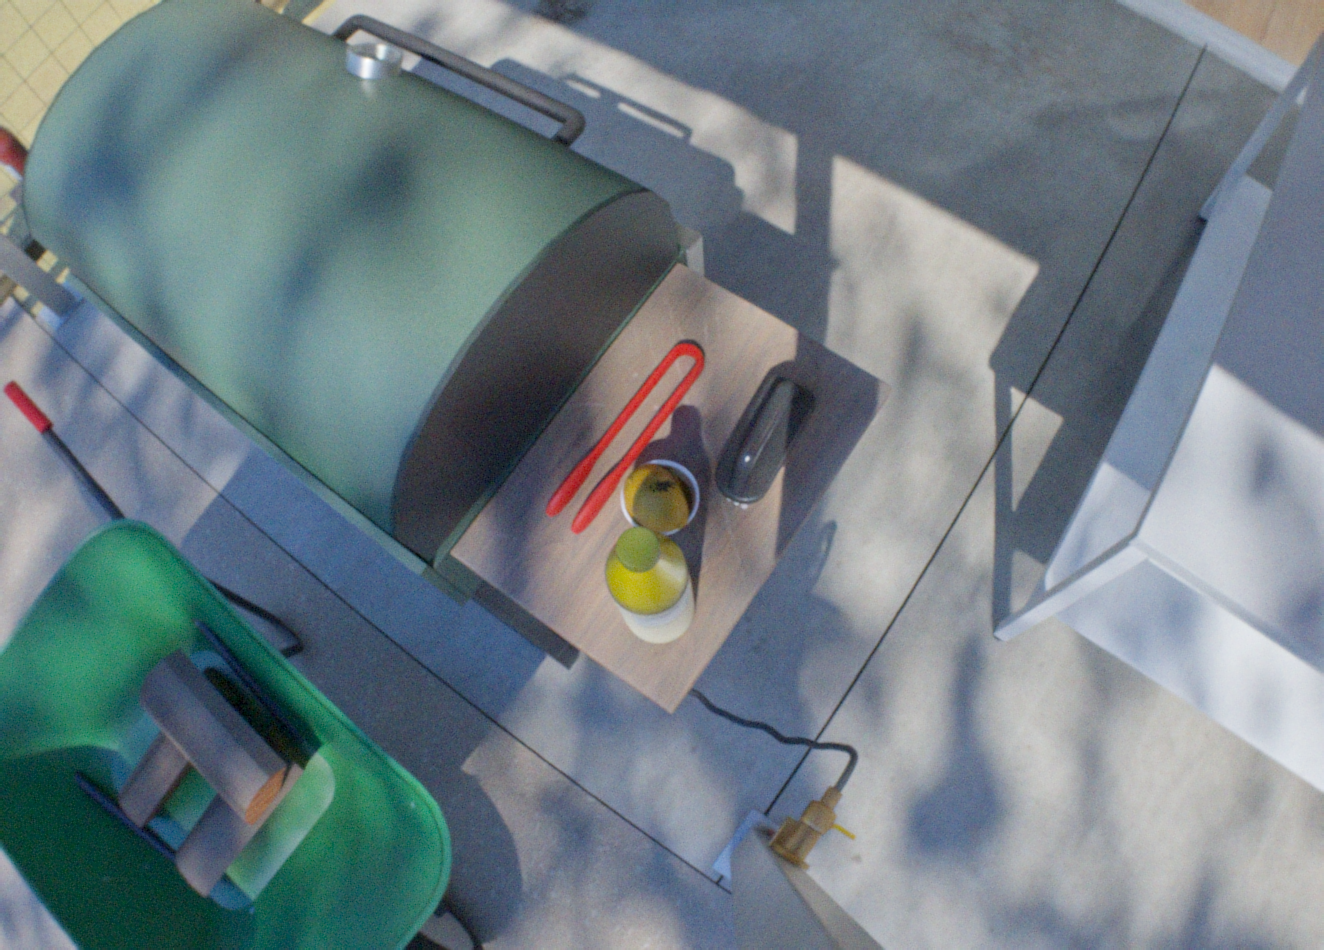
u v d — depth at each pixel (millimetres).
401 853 1268
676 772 1749
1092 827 1635
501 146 906
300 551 1967
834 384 1029
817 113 2260
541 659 1846
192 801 1469
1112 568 1210
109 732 1502
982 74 2275
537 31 2441
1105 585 1575
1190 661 1512
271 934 1330
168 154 916
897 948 1596
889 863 1654
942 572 1839
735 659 1816
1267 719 1458
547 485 1015
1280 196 1229
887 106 2254
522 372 913
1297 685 1472
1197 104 2204
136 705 1523
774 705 1778
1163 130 2179
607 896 1677
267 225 866
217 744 1339
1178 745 1669
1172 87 2229
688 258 1129
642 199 922
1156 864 1594
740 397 1032
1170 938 1539
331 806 1448
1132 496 1627
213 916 1381
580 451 1026
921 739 1730
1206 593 1070
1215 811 1614
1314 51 1479
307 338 842
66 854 1297
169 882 1394
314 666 1877
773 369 1041
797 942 468
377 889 1251
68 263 1026
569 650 1740
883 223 2131
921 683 1767
